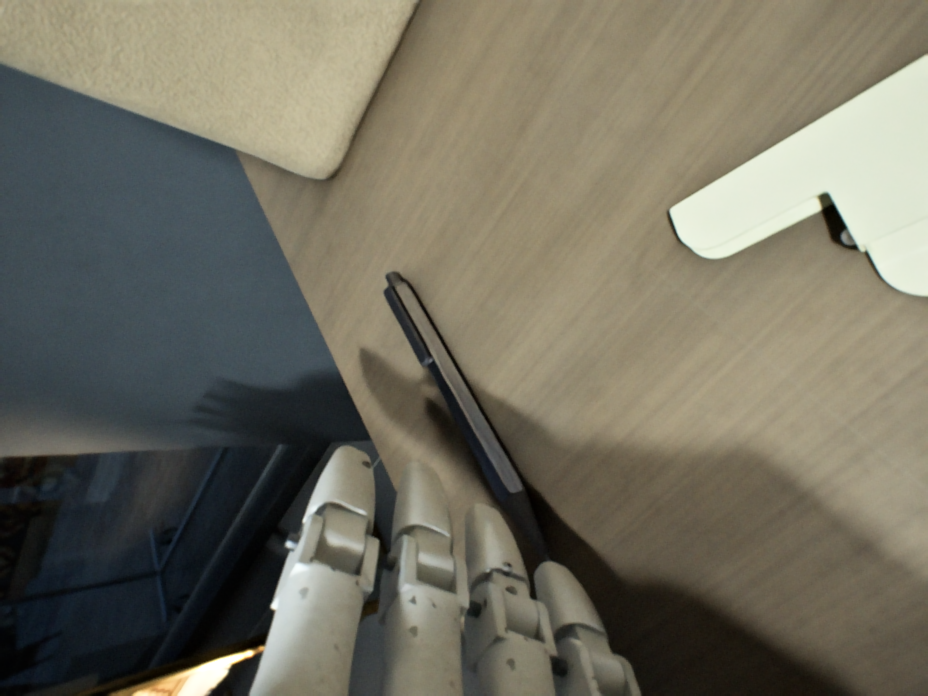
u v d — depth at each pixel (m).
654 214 0.150
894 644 0.106
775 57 0.131
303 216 0.301
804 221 0.123
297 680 0.070
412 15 0.240
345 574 0.090
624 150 0.159
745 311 0.131
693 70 0.146
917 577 0.104
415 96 0.235
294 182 0.313
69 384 0.543
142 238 0.475
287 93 0.237
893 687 0.105
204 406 0.659
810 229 0.122
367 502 0.111
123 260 0.480
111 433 0.616
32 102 0.370
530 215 0.182
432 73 0.228
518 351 0.181
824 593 0.114
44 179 0.406
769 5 0.133
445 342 0.207
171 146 0.433
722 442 0.132
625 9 0.163
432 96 0.227
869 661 0.108
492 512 0.140
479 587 0.113
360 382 0.246
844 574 0.112
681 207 0.138
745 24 0.137
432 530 0.115
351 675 0.974
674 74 0.150
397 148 0.242
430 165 0.224
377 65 0.246
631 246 0.154
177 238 0.490
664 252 0.147
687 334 0.140
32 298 0.464
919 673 0.103
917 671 0.103
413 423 0.216
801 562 0.118
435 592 0.098
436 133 0.223
